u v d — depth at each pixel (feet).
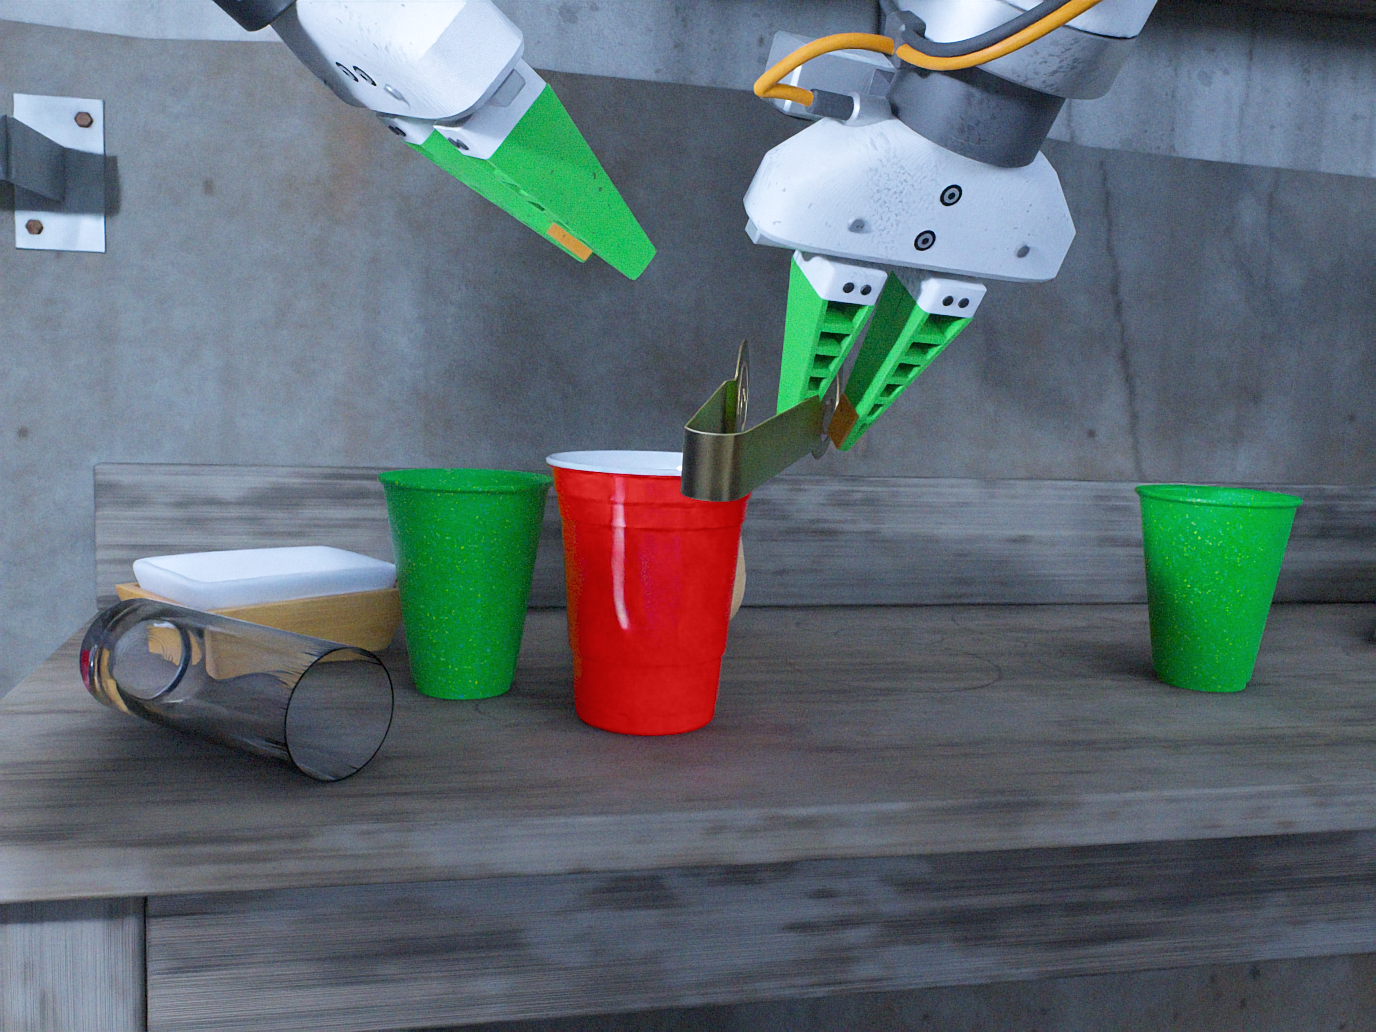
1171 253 3.040
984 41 1.164
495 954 1.590
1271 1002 3.376
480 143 1.233
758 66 2.770
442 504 1.914
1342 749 1.921
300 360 2.627
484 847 1.495
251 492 2.568
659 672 1.823
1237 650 2.214
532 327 2.724
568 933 1.608
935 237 1.456
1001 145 1.359
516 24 2.647
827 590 2.872
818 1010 3.078
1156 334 3.057
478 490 1.905
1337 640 2.725
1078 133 2.956
